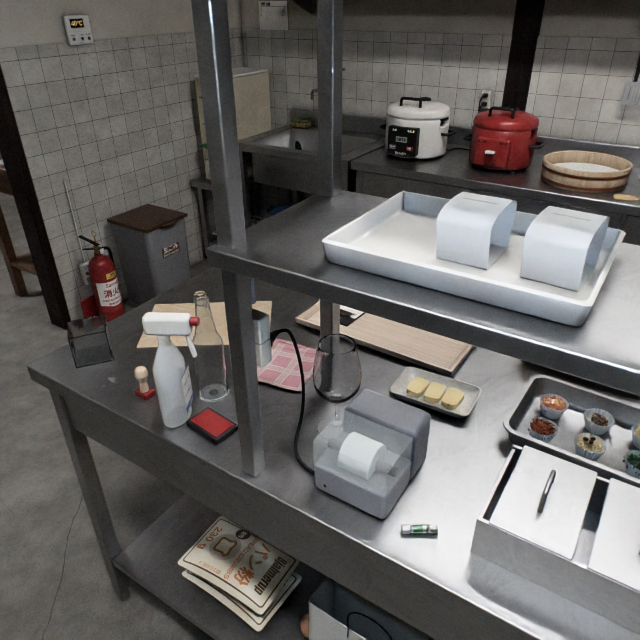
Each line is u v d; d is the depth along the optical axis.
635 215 2.135
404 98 2.630
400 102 2.649
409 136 2.624
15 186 2.597
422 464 0.937
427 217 0.781
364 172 2.717
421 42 2.876
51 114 2.568
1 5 2.273
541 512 0.755
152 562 1.515
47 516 1.899
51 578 1.697
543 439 0.961
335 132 0.834
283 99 3.486
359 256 0.633
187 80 3.183
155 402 1.087
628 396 1.087
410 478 0.896
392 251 0.680
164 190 3.261
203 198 3.458
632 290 0.599
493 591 0.739
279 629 1.352
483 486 0.895
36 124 2.522
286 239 0.733
